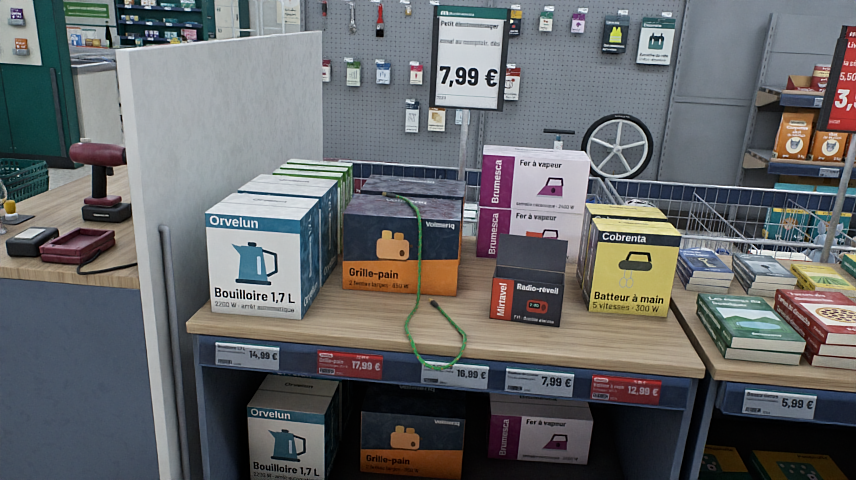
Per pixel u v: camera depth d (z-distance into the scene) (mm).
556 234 1960
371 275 1706
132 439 1633
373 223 1660
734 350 1456
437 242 1668
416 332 1514
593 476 1975
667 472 1566
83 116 5874
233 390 1785
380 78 4696
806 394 1418
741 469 1970
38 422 1643
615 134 4761
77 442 1651
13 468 1698
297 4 11702
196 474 1820
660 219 1722
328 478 1903
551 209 1933
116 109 6387
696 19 4573
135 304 1508
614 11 4491
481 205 1948
